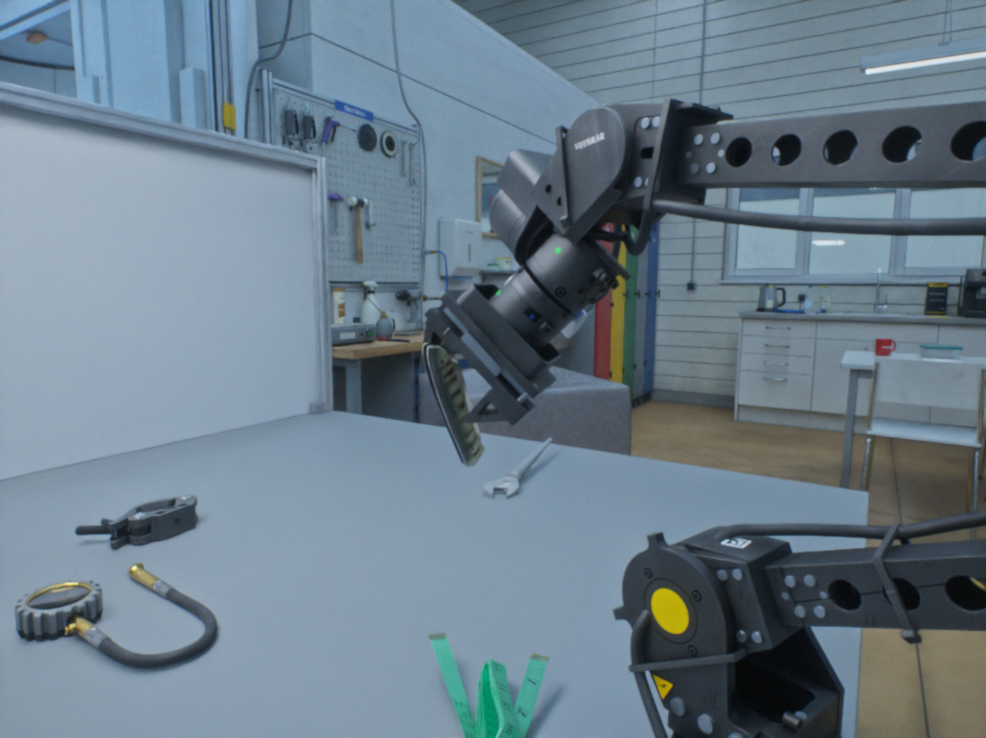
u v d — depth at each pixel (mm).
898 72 4817
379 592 697
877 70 3179
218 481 1087
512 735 441
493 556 792
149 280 1282
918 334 4454
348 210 3104
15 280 1083
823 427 4895
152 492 1027
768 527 367
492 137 4195
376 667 560
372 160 3074
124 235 1233
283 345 1584
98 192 1187
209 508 955
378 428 1498
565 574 743
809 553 355
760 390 5046
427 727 484
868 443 2892
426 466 1185
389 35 3265
